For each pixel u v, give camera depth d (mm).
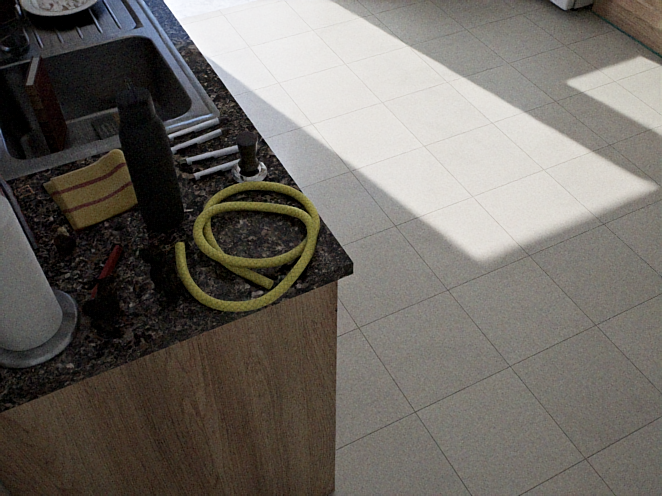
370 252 2337
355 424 1906
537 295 2216
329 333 1231
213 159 1283
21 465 1069
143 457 1222
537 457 1844
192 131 1327
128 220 1175
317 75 3043
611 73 3068
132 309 1047
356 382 1996
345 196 2522
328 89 2973
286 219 1179
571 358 2056
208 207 1175
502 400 1959
